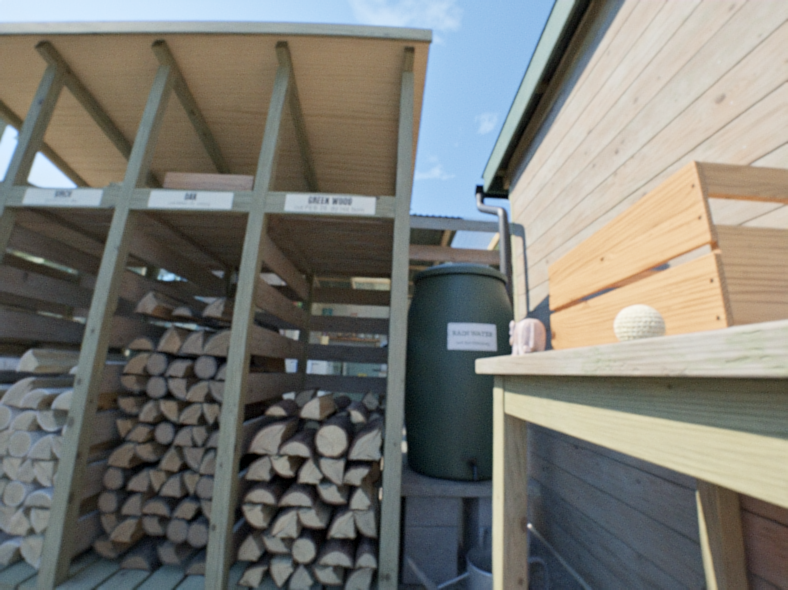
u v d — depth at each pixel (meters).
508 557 0.567
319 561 0.927
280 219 1.278
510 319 1.423
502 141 1.954
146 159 1.142
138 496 0.983
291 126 1.544
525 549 0.571
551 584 1.142
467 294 1.374
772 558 0.554
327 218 1.259
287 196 1.109
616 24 1.074
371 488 1.111
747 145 0.646
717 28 0.709
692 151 0.784
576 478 1.222
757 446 0.183
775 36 0.586
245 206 1.095
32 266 1.591
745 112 0.650
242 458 1.247
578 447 1.228
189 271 1.491
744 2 0.644
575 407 0.387
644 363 0.239
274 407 1.044
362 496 0.985
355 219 1.261
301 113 1.456
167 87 1.216
